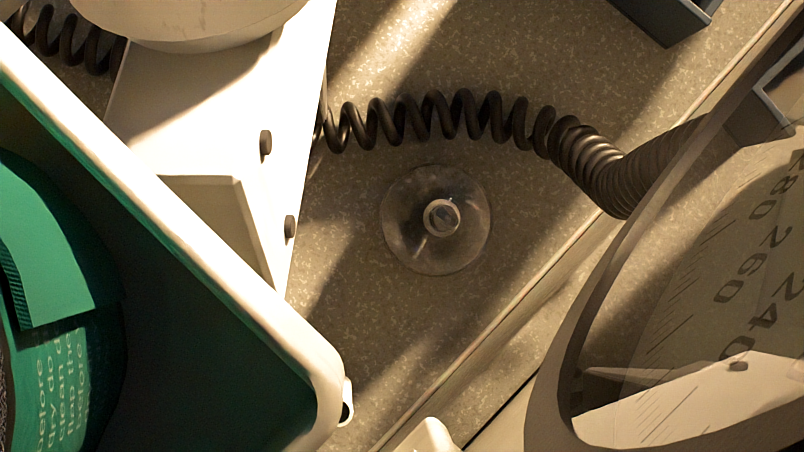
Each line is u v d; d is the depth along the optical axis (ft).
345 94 1.799
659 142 1.139
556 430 0.404
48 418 0.584
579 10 1.810
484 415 1.600
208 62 0.973
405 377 1.795
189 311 0.796
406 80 1.802
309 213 1.795
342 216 1.796
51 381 0.596
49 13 1.725
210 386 0.795
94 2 0.924
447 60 1.804
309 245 1.794
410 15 1.803
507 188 1.803
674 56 1.813
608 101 1.809
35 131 0.795
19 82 0.661
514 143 1.805
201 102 0.947
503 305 1.800
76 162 0.795
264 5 0.923
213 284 0.663
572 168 1.632
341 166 1.797
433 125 1.802
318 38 1.171
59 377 0.612
